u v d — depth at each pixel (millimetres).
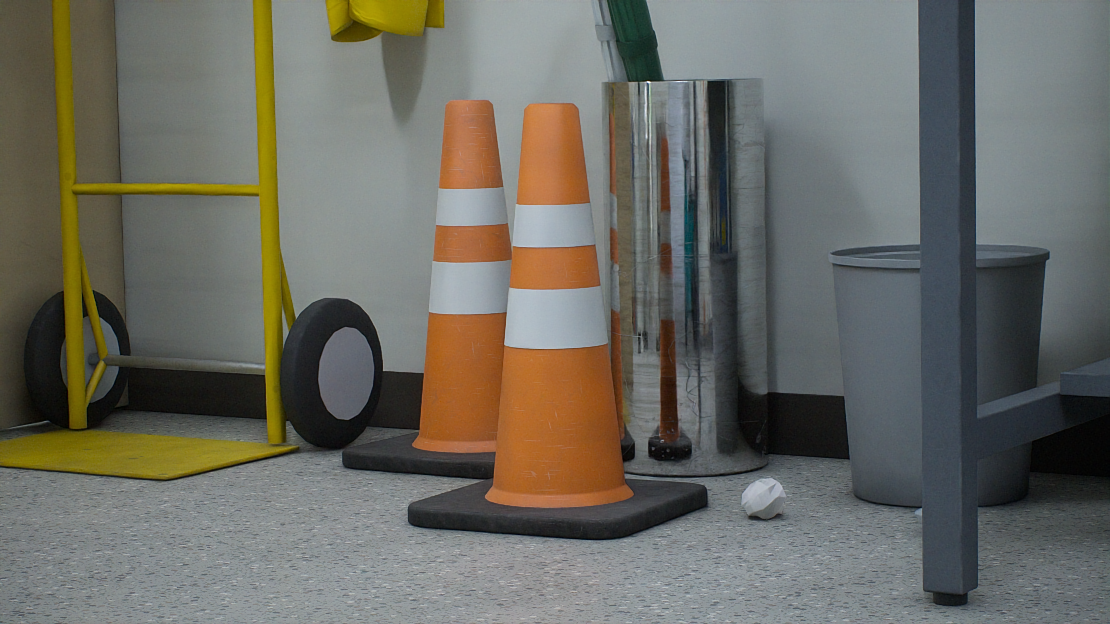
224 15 3746
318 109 3672
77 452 3425
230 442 3483
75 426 3619
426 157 3582
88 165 3803
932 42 2343
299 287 3719
